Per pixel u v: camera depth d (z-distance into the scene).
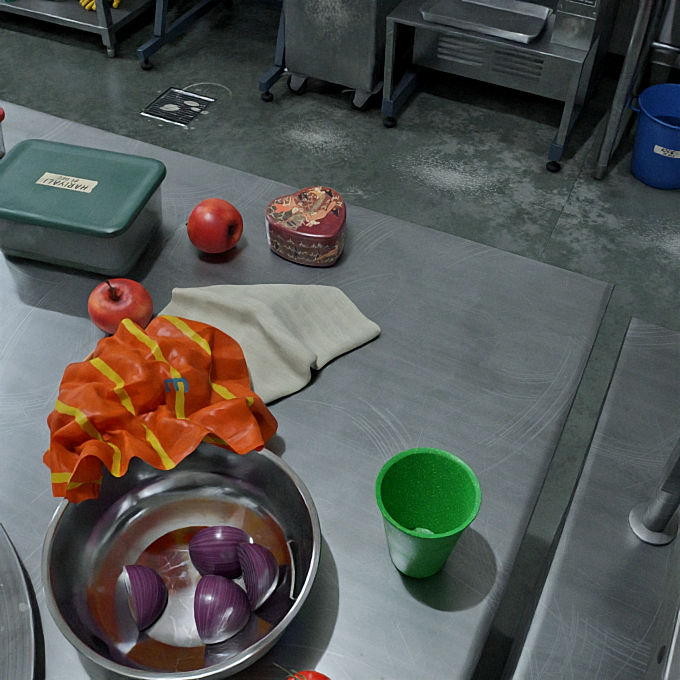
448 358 0.884
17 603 0.664
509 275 0.975
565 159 2.689
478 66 2.774
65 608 0.633
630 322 0.980
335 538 0.736
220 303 0.902
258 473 0.728
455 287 0.960
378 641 0.671
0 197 0.934
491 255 0.999
